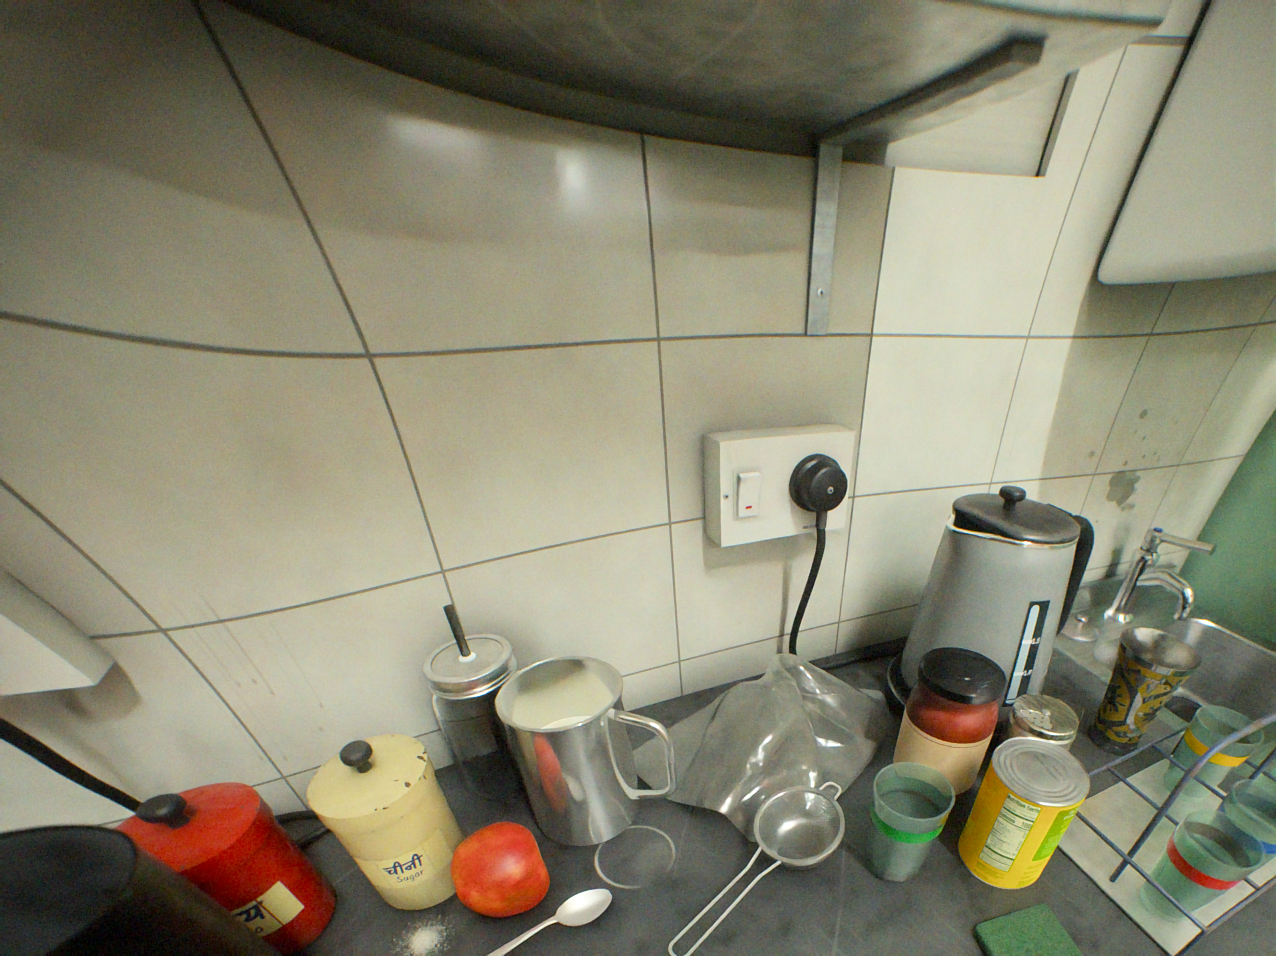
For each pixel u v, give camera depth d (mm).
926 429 552
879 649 720
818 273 411
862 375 486
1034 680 550
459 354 351
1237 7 422
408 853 394
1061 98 431
